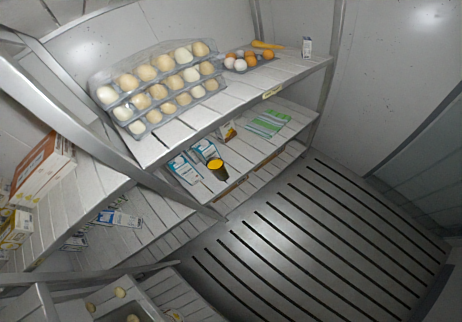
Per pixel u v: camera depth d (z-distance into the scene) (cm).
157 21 41.9
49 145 36.9
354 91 73.4
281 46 60.4
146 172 36.9
